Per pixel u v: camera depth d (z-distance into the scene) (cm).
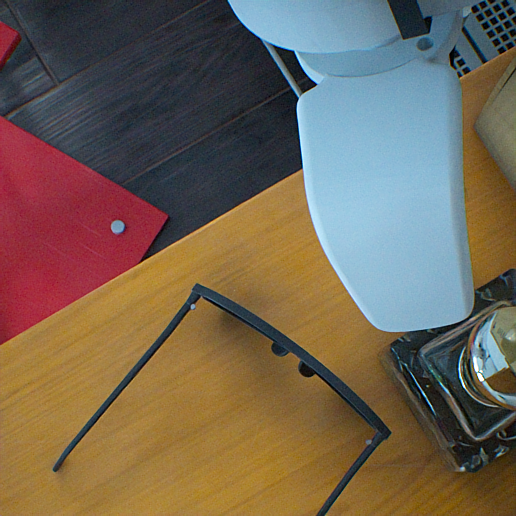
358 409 74.9
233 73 174.2
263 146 173.4
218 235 81.4
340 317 80.9
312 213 42.6
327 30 39.9
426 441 80.2
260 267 81.2
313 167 42.9
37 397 80.7
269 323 80.9
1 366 80.8
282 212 81.5
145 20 174.9
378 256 42.7
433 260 42.6
